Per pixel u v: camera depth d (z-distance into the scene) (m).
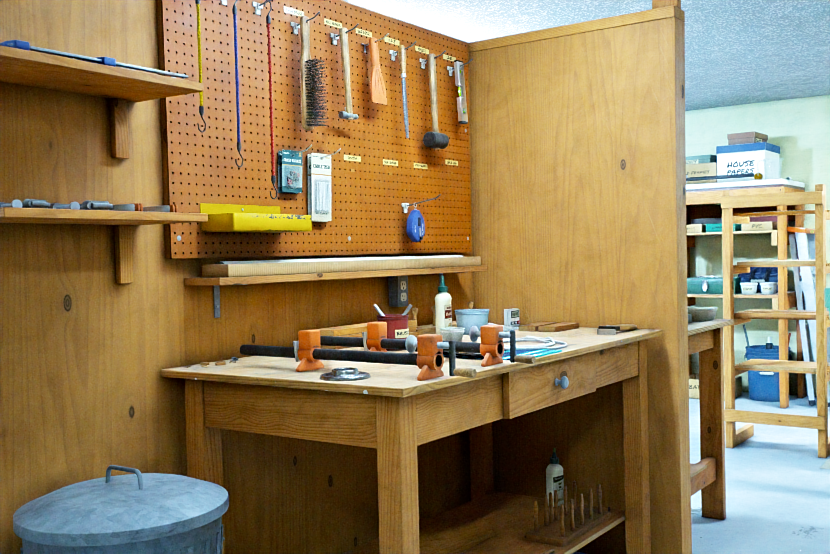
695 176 6.697
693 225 6.553
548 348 2.553
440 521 3.022
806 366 4.921
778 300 6.222
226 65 2.486
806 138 6.666
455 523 2.996
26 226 2.036
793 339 6.767
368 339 2.450
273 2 2.635
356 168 2.942
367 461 3.026
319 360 2.255
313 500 2.808
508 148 3.464
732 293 5.033
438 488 3.370
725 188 6.403
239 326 2.556
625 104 3.195
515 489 3.503
